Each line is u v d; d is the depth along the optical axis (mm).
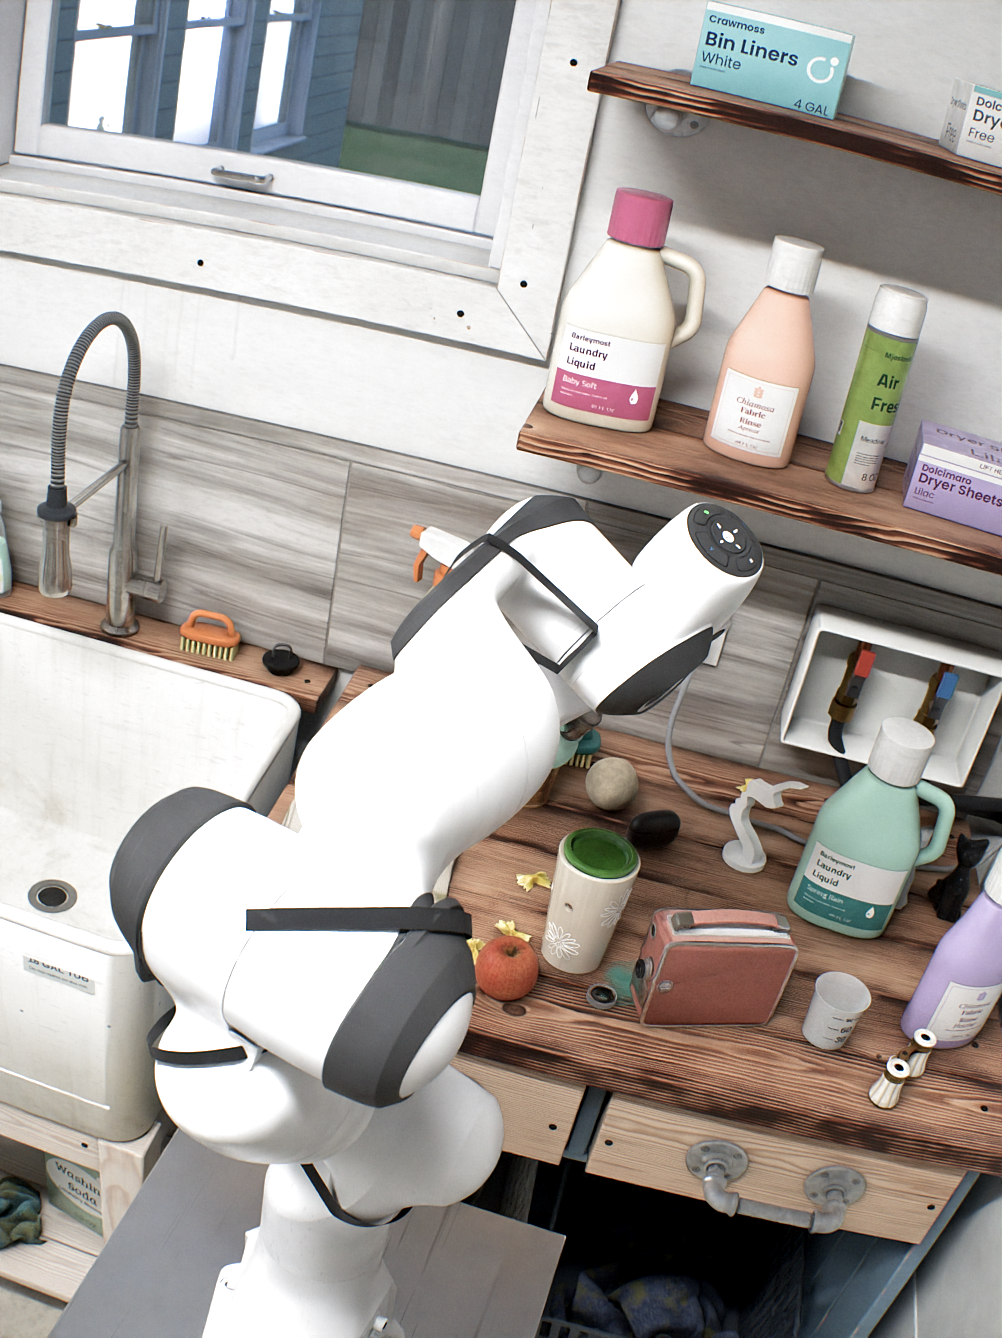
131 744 1821
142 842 692
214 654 1787
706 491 1359
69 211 1582
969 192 1373
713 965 1255
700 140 1414
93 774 1859
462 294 1535
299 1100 717
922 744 1362
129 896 689
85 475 1763
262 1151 725
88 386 1701
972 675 1621
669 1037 1283
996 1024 1365
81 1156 1496
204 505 1746
